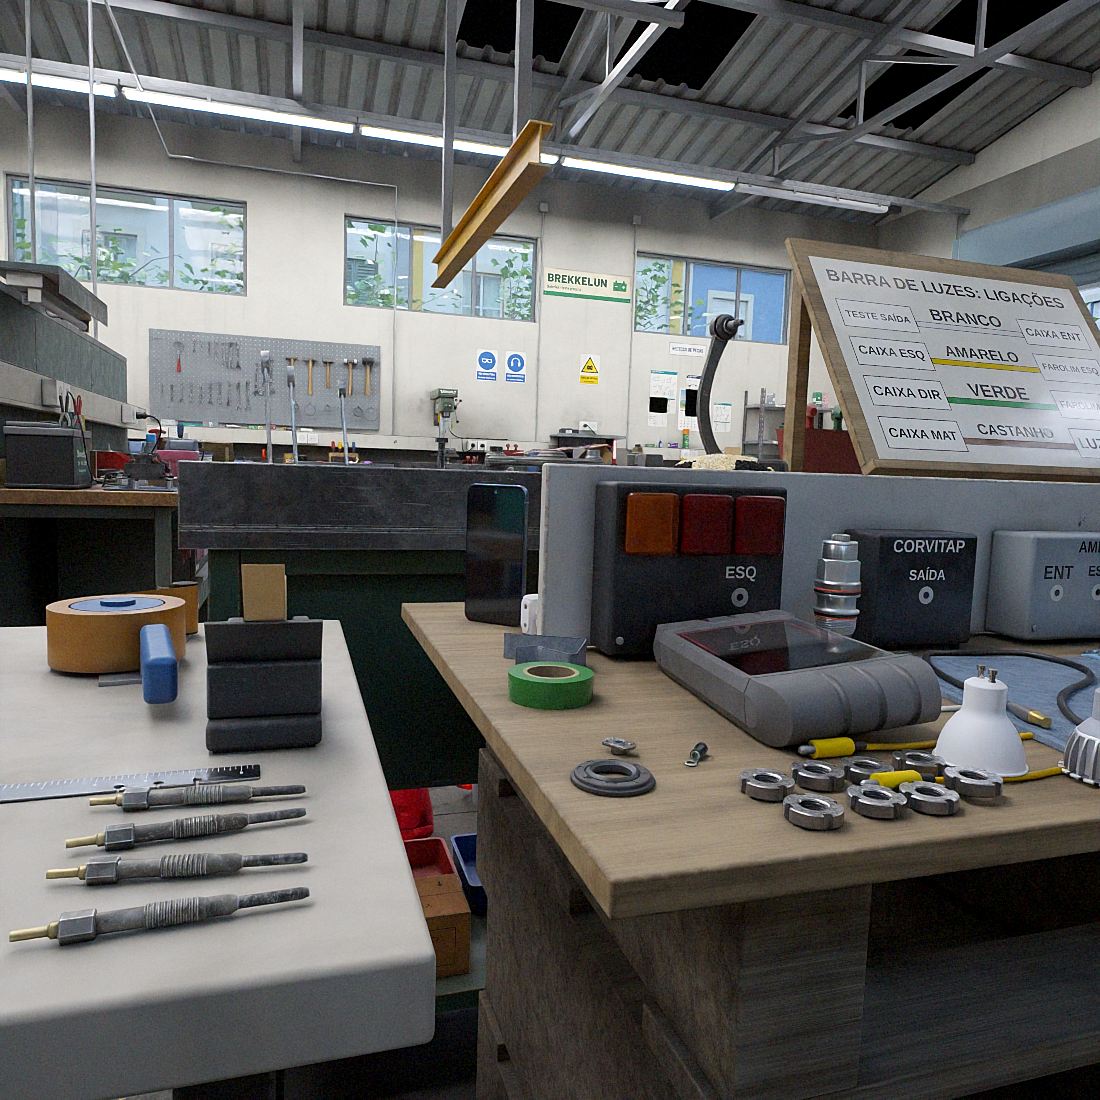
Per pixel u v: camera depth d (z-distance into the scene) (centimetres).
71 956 30.2
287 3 561.4
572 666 61.0
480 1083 101.1
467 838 163.9
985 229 705.6
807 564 81.2
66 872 35.0
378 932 32.4
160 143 672.1
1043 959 58.9
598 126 705.3
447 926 126.3
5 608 264.5
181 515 101.3
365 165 721.2
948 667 71.3
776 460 91.3
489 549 85.9
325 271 720.1
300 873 36.8
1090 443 99.4
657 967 52.3
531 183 284.1
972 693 46.7
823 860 36.1
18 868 36.4
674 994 50.0
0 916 32.6
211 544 102.7
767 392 863.4
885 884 112.9
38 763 48.7
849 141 621.4
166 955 30.4
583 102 671.9
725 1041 44.1
